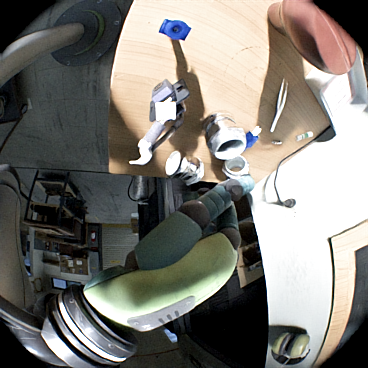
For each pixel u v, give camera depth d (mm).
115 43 467
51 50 160
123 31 66
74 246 3452
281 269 319
